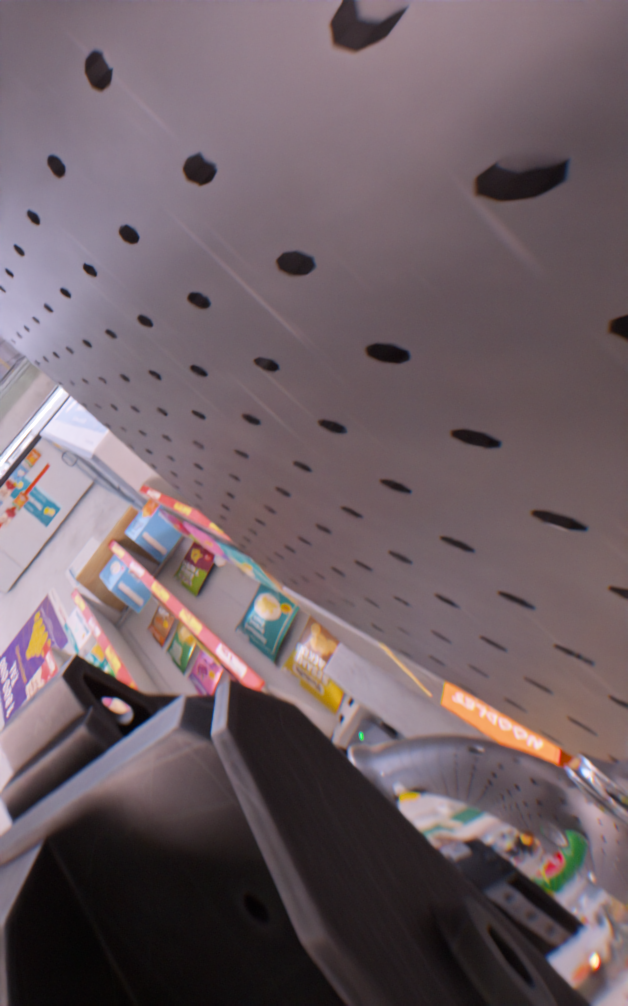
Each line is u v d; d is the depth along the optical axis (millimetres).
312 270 127
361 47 79
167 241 162
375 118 85
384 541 243
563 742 304
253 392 210
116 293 227
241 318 168
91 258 215
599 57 61
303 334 151
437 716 618
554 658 213
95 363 360
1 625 2372
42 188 194
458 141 79
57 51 126
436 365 122
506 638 233
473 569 199
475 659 293
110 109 130
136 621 1513
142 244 175
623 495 114
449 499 169
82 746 53
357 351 139
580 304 86
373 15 81
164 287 189
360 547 276
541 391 107
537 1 61
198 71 102
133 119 127
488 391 117
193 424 310
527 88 68
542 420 113
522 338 99
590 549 138
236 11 87
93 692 64
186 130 117
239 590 1264
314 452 215
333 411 175
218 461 340
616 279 79
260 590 1166
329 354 150
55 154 167
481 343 107
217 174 122
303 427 203
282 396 194
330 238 113
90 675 63
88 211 183
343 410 170
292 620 1078
